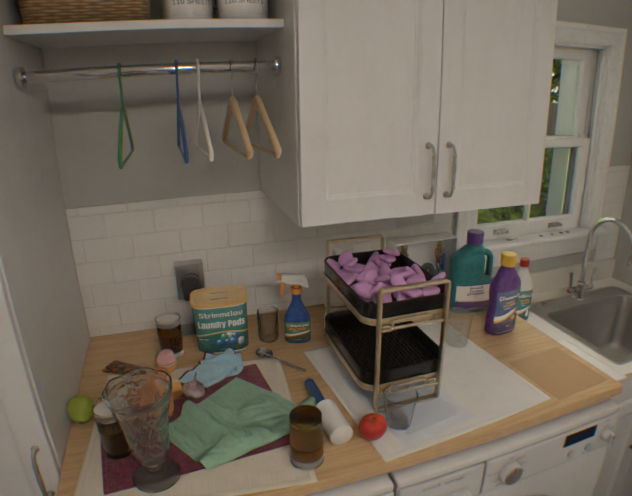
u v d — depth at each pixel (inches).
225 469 37.87
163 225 57.42
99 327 58.57
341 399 47.05
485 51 44.78
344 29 39.87
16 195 35.63
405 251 67.46
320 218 44.31
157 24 38.20
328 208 44.27
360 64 41.30
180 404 45.85
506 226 76.63
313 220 44.15
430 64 43.05
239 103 56.18
